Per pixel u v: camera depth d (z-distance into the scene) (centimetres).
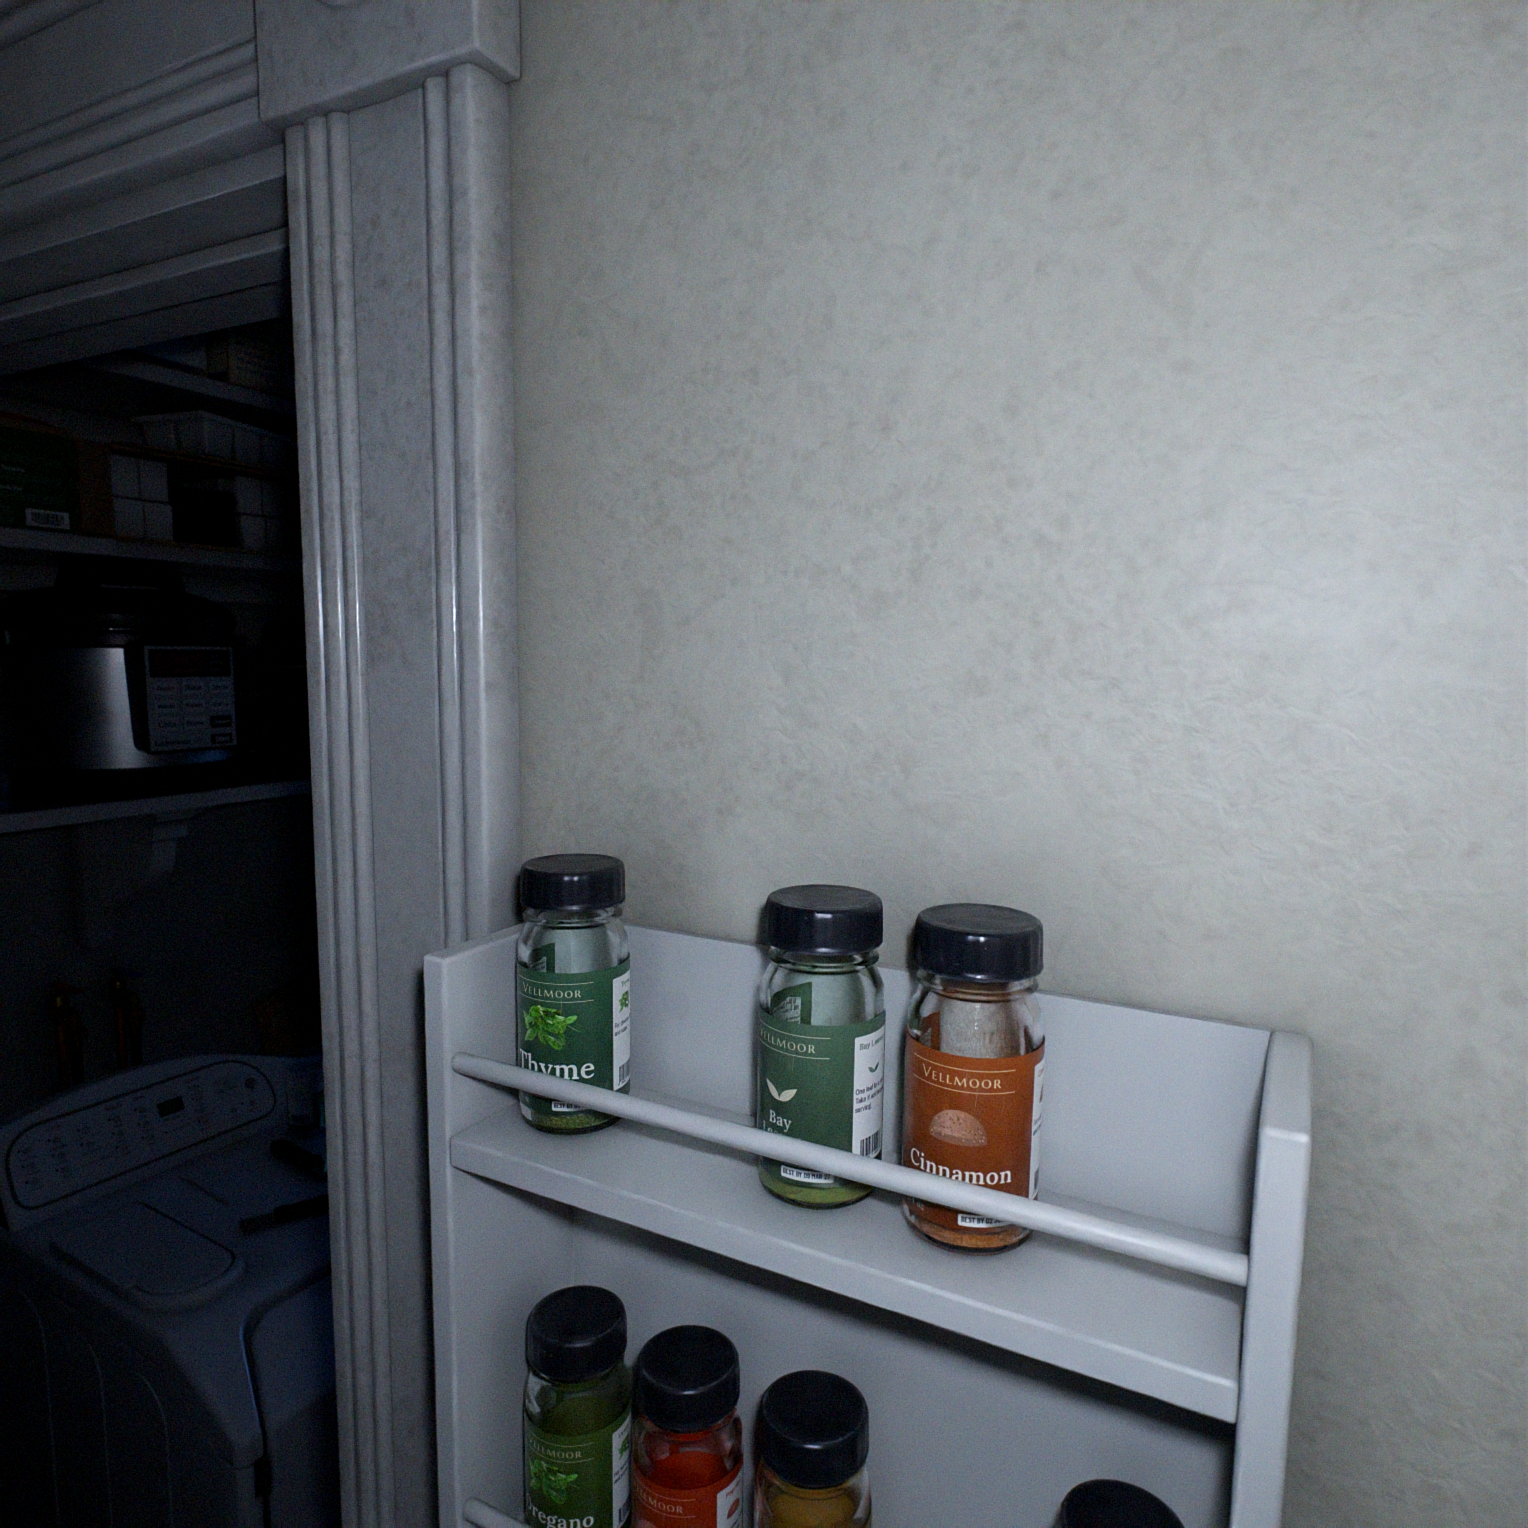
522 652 45.1
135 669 150.4
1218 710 32.2
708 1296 43.3
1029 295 33.6
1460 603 29.0
